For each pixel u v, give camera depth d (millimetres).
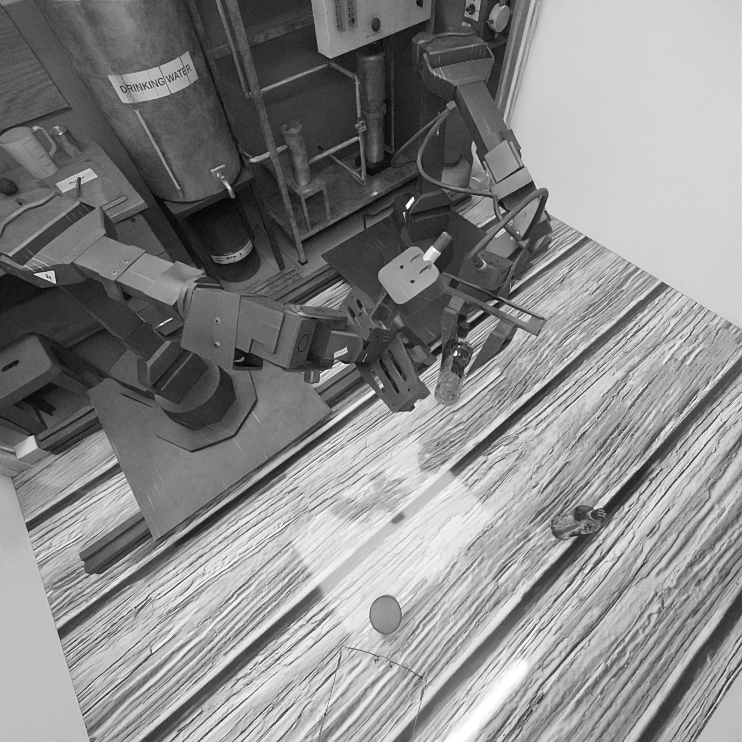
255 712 567
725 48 642
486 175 1132
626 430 759
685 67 694
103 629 629
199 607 638
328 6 1438
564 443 752
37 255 367
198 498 683
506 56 894
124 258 367
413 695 569
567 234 1044
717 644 584
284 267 2215
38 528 714
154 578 663
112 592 655
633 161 846
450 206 829
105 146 1678
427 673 581
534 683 570
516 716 552
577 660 581
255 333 319
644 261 952
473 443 760
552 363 843
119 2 1100
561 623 606
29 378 1409
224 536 693
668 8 668
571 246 1020
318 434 784
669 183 816
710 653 579
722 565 636
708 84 683
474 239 984
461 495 711
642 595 620
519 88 950
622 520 677
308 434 785
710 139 723
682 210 825
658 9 679
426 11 1699
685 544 654
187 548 685
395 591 638
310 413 757
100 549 658
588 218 1004
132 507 726
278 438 734
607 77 795
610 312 906
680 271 899
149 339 597
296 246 2158
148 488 696
